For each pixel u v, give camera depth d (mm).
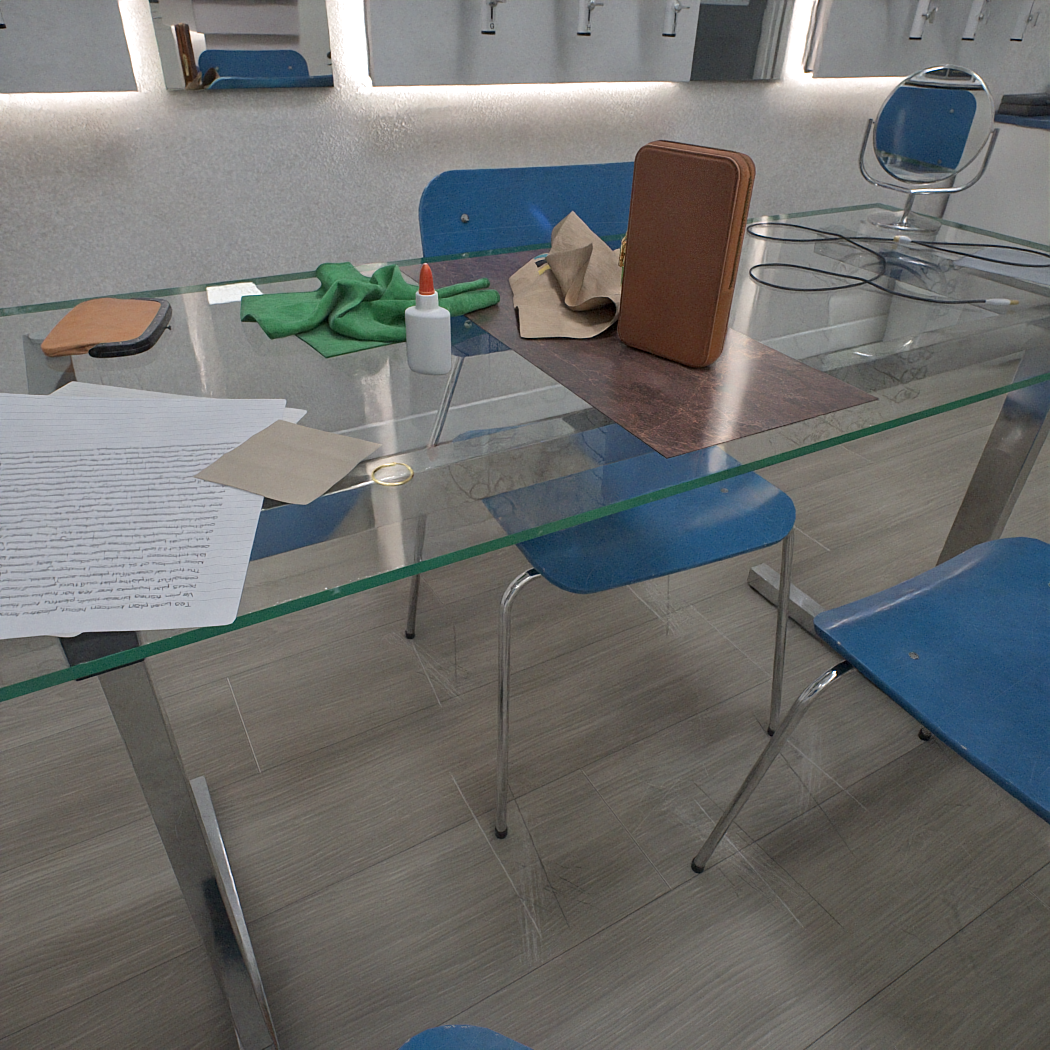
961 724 754
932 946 1025
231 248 1629
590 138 1911
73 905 1036
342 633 1489
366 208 1727
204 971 971
